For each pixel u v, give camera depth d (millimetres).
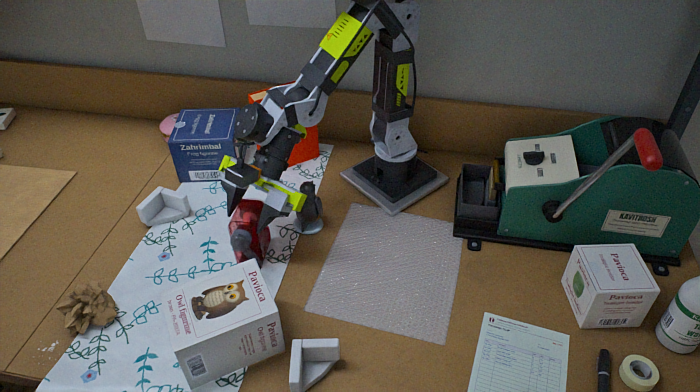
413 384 838
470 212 1064
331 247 1064
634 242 1015
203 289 843
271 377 849
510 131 1239
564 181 965
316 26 1187
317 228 1094
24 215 1134
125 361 870
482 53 1157
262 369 860
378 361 870
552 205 981
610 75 1134
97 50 1348
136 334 910
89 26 1305
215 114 1226
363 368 860
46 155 1305
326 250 1058
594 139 1064
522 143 1086
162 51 1312
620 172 918
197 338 774
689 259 1034
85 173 1250
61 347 892
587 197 966
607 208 974
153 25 1265
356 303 959
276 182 950
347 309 949
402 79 1008
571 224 1016
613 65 1118
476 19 1110
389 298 967
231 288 845
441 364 865
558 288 982
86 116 1439
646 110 1171
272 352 871
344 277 1005
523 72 1168
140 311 946
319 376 837
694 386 831
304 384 822
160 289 984
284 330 916
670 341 869
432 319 932
